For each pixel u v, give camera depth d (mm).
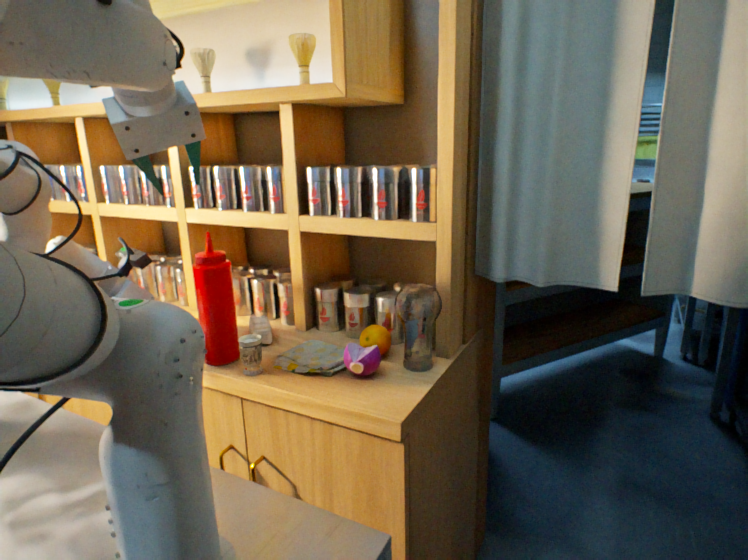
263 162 1348
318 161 1125
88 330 342
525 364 2103
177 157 1205
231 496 651
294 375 939
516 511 1566
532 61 908
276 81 1196
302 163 1073
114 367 405
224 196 1180
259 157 1350
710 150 827
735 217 804
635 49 821
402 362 984
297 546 568
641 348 2740
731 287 827
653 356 2638
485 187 1000
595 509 1567
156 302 445
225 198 1181
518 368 2087
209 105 1053
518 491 1654
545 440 1929
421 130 1117
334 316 1139
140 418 418
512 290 1964
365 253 1268
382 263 1252
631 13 813
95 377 411
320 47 1119
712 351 2682
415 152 1137
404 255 1217
